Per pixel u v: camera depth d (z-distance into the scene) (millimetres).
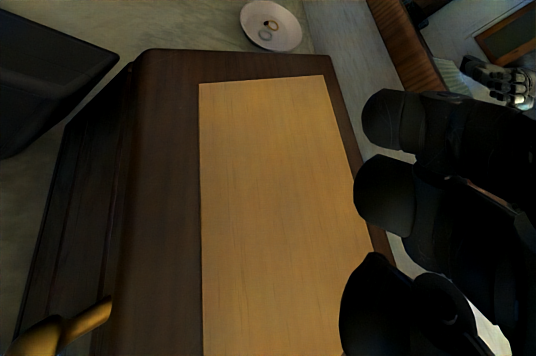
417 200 52
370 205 53
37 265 117
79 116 146
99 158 119
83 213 111
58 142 151
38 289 110
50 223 123
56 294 102
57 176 136
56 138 151
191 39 255
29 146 142
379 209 52
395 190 53
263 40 330
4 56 105
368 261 52
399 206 51
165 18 246
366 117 53
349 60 404
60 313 97
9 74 104
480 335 229
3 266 117
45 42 117
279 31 367
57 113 126
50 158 145
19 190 132
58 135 152
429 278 51
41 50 115
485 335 227
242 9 312
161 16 244
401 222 50
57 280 105
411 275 270
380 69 370
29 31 115
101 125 129
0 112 110
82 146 134
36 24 119
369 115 53
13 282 117
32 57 111
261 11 356
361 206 54
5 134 118
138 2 234
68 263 105
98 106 138
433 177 55
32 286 113
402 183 54
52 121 132
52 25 178
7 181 130
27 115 114
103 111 133
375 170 57
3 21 111
